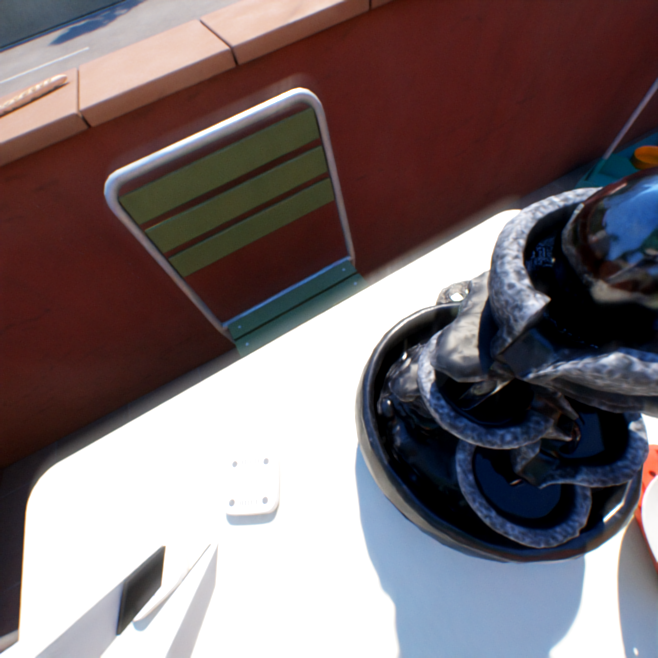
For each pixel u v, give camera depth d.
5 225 0.583
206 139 0.525
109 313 0.850
